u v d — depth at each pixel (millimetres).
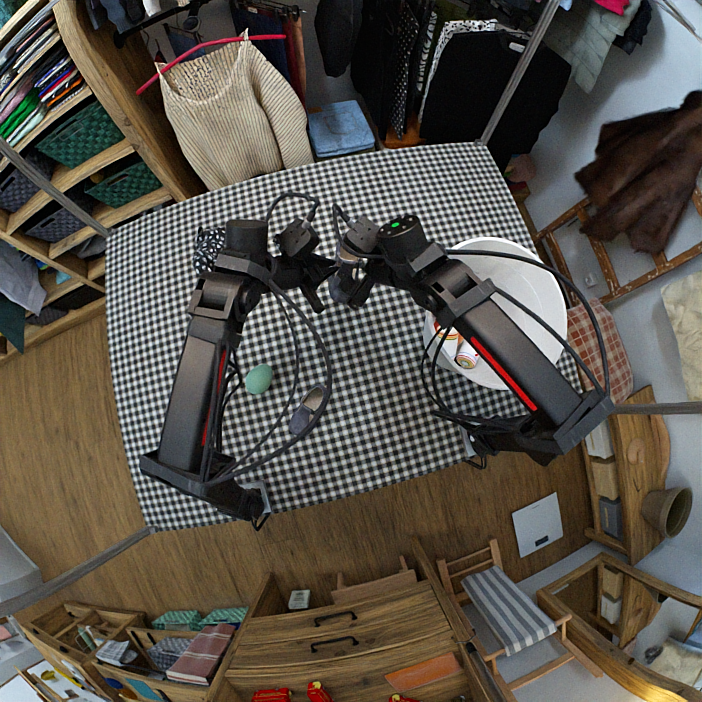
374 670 680
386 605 968
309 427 359
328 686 663
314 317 804
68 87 373
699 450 903
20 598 178
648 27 304
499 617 956
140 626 1206
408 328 811
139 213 1062
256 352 785
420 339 808
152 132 757
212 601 1386
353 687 665
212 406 333
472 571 1479
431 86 817
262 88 709
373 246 470
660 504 968
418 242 416
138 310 785
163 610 1347
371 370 792
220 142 838
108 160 690
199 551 1430
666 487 1117
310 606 1416
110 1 169
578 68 701
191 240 821
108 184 837
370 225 465
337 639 782
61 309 1393
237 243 405
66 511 1389
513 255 437
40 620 759
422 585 1040
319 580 1443
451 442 776
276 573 1437
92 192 794
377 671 680
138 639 1034
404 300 821
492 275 659
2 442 1398
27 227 759
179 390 347
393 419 778
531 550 1483
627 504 1120
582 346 1169
